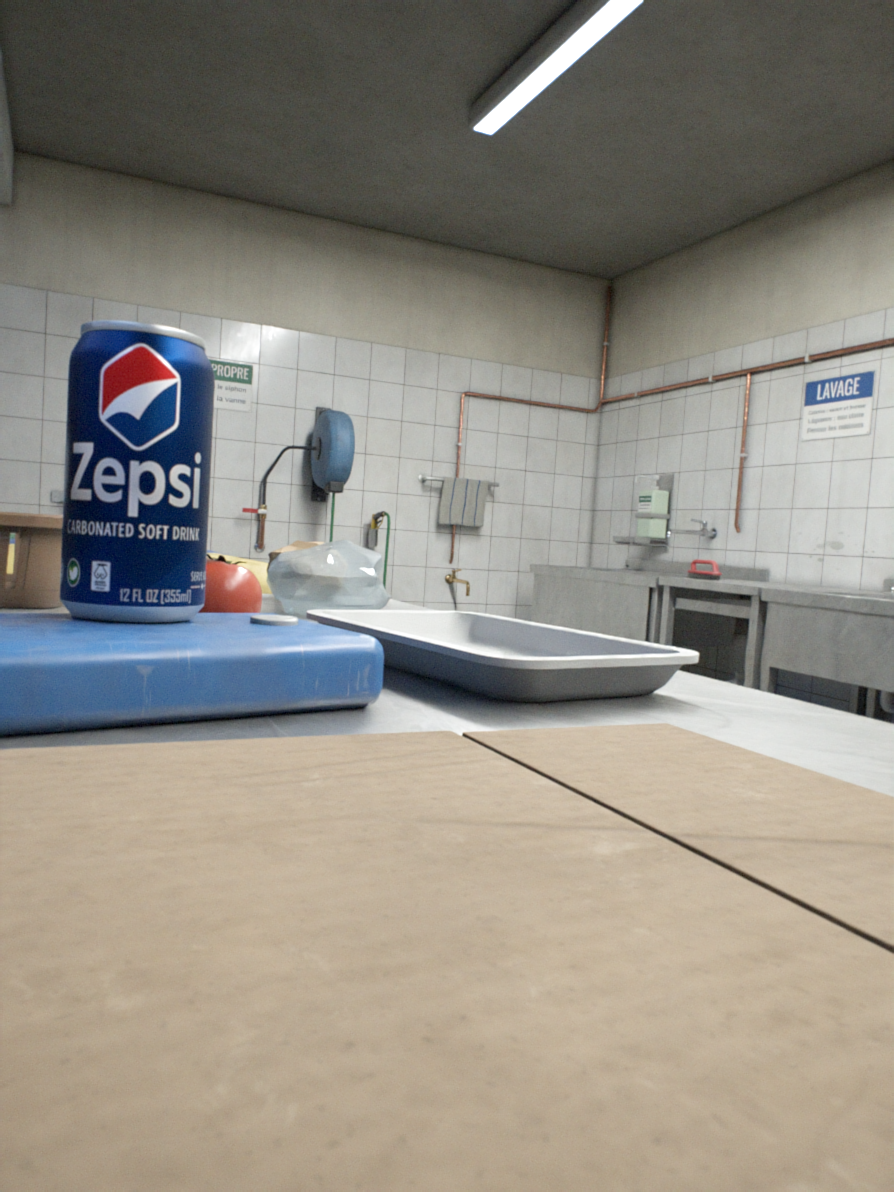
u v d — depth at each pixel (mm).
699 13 2634
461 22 2757
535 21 2727
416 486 4869
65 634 313
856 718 429
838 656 2872
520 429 5105
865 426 3554
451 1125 98
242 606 572
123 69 3179
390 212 4408
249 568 1208
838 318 3711
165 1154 91
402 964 135
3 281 3974
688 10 2623
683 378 4616
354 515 4736
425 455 4875
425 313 4813
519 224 4458
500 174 3871
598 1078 109
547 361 5147
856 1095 109
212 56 3052
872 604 2752
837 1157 97
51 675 289
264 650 337
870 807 243
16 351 4013
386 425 4768
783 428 3964
